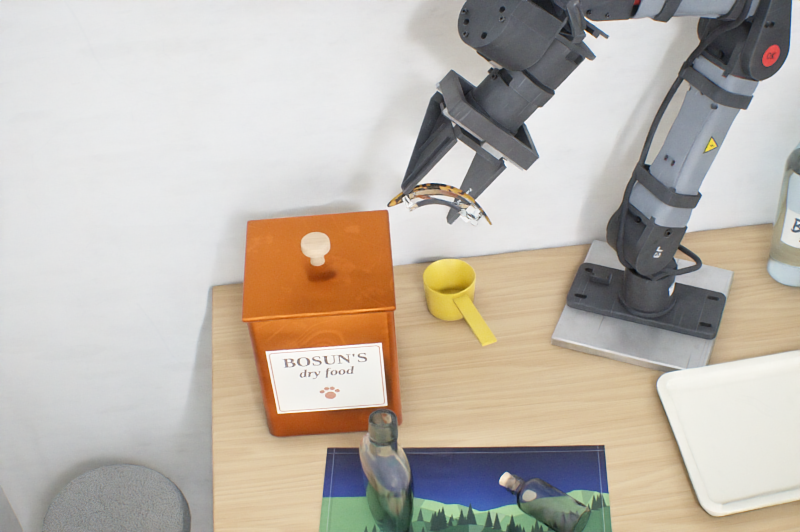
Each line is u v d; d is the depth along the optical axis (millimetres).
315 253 1236
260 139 1395
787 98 1432
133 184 1418
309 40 1311
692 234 1556
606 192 1506
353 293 1225
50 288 1514
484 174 1149
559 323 1432
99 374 1630
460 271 1479
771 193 1536
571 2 1050
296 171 1432
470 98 1126
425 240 1528
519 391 1375
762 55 1213
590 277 1464
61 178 1399
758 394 1341
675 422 1297
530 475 1283
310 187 1451
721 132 1281
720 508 1206
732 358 1390
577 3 1056
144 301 1547
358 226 1301
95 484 1596
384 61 1341
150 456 1759
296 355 1250
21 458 1736
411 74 1356
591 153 1461
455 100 1099
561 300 1480
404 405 1369
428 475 1292
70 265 1492
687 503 1241
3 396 1641
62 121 1344
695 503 1240
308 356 1252
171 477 1798
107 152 1382
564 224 1535
